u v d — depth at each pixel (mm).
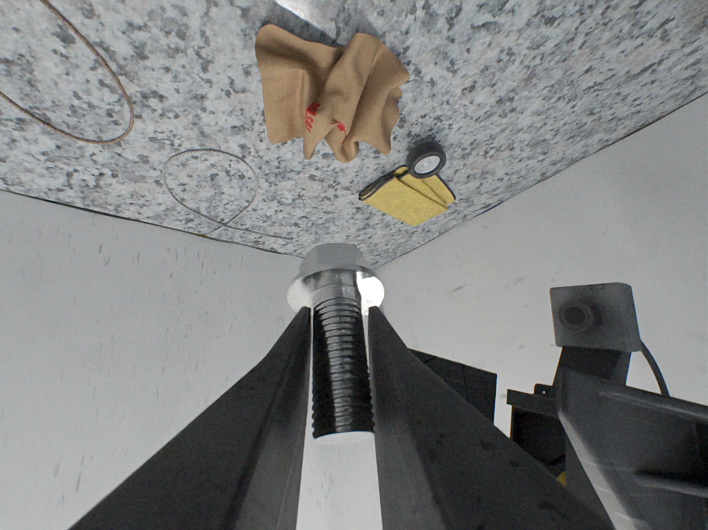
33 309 367
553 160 581
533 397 162
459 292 726
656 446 91
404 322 812
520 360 609
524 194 662
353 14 290
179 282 506
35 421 333
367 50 303
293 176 476
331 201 556
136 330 433
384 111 358
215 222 533
